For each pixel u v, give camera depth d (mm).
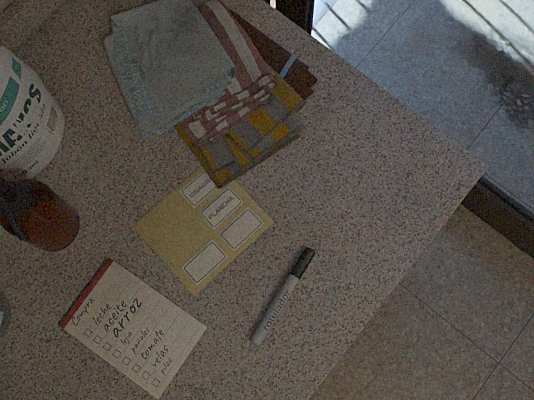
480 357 1599
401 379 1589
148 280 765
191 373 735
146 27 844
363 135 810
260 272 765
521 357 1597
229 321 750
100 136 817
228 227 779
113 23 849
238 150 798
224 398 726
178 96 805
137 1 870
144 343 738
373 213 781
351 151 804
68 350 745
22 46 855
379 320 1630
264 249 772
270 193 791
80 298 754
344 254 768
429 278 1656
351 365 1601
